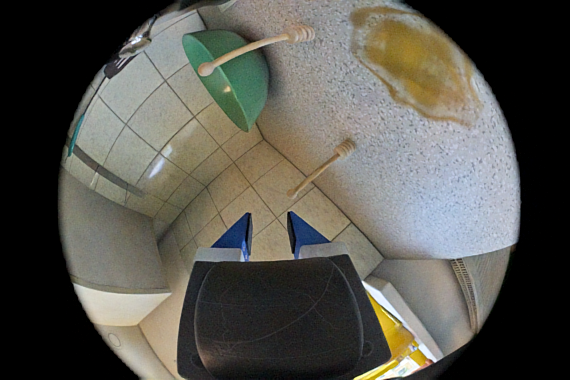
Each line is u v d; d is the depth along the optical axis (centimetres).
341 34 5.4
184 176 42.1
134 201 30.7
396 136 10.4
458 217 7.4
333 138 19.8
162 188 37.9
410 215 15.2
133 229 28.3
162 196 39.7
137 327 30.1
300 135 27.9
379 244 30.7
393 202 17.3
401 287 28.4
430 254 14.1
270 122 35.6
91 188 12.2
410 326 15.1
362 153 16.8
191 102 26.7
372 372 21.4
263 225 42.5
